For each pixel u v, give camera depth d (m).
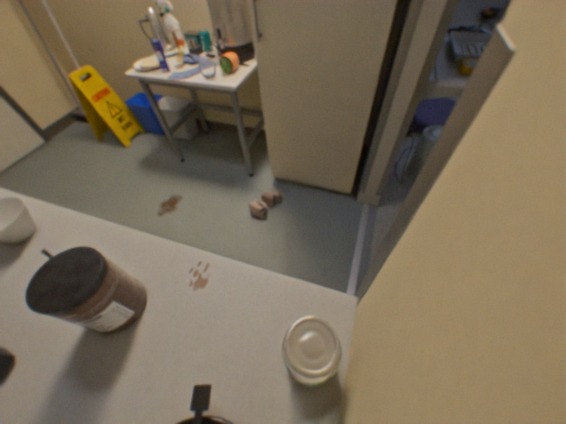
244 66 1.480
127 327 0.431
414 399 0.131
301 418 0.346
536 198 0.079
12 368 0.398
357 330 0.369
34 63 2.149
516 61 0.110
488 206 0.106
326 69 1.133
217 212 1.739
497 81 0.123
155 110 1.712
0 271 0.509
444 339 0.116
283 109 1.369
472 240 0.112
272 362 0.390
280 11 1.014
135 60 2.026
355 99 1.197
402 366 0.159
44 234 0.564
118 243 0.540
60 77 2.355
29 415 0.359
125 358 0.401
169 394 0.369
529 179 0.085
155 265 0.503
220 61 1.389
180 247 0.527
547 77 0.087
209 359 0.396
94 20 1.860
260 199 1.796
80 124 2.533
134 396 0.369
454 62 1.154
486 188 0.111
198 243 1.588
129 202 1.833
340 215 1.677
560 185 0.071
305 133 1.446
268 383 0.373
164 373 0.386
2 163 2.091
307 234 1.595
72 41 2.078
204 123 2.244
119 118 2.170
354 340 0.374
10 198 0.549
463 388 0.093
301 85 1.230
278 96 1.317
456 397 0.096
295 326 0.309
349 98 1.203
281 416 0.348
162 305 0.453
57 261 0.362
